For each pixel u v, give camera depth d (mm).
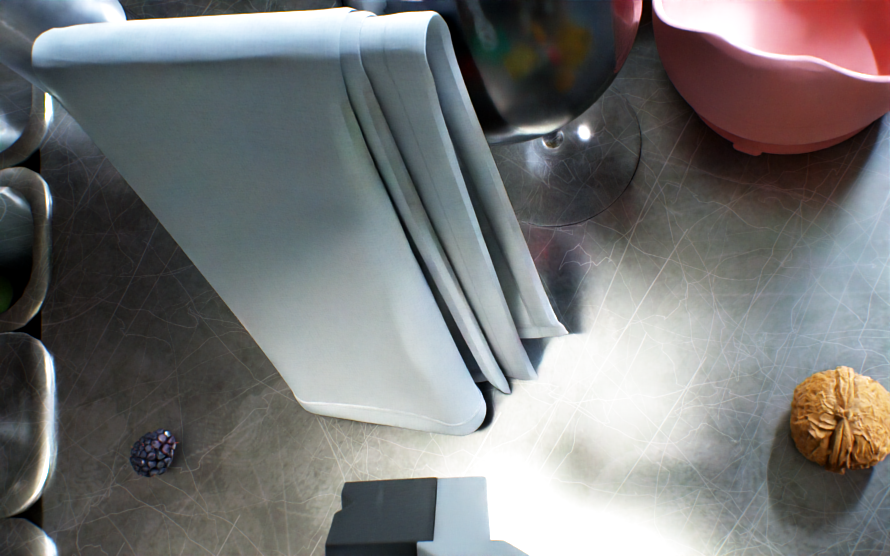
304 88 255
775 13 430
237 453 476
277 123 270
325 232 309
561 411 433
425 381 385
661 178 446
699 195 438
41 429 509
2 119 676
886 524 382
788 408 404
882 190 415
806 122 372
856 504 387
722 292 424
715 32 367
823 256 415
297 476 464
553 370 439
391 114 268
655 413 420
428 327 353
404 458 450
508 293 377
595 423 427
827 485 392
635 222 444
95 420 506
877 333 401
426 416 422
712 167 440
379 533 79
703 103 391
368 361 394
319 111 259
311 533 454
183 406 492
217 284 359
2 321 537
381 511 83
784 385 407
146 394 501
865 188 417
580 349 437
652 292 434
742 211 431
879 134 421
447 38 254
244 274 350
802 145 427
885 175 416
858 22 418
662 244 438
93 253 533
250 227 326
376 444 455
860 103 363
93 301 525
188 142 291
